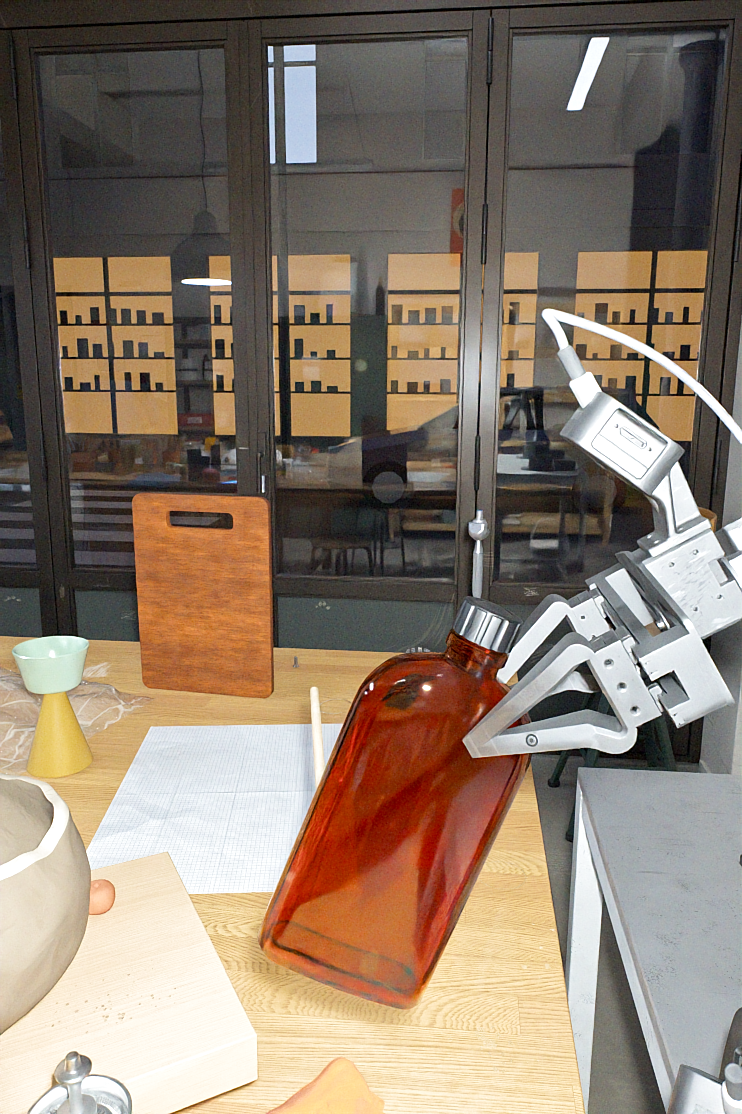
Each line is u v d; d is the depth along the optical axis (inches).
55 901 20.11
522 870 34.86
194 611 53.17
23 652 43.17
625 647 14.09
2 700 52.92
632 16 92.87
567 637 14.74
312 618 112.64
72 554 114.76
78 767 43.21
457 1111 23.35
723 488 102.05
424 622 110.97
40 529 113.59
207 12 97.46
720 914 30.07
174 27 98.49
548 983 28.33
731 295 97.44
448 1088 24.10
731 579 15.15
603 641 14.45
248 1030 21.30
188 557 52.49
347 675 57.73
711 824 36.18
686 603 15.21
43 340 108.09
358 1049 25.49
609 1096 61.35
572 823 95.66
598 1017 68.96
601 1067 63.94
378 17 95.79
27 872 19.62
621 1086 62.23
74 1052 17.50
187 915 25.86
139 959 23.89
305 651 62.78
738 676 95.27
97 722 49.61
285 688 55.24
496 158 97.45
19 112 102.49
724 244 96.60
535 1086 24.19
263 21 97.26
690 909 30.35
